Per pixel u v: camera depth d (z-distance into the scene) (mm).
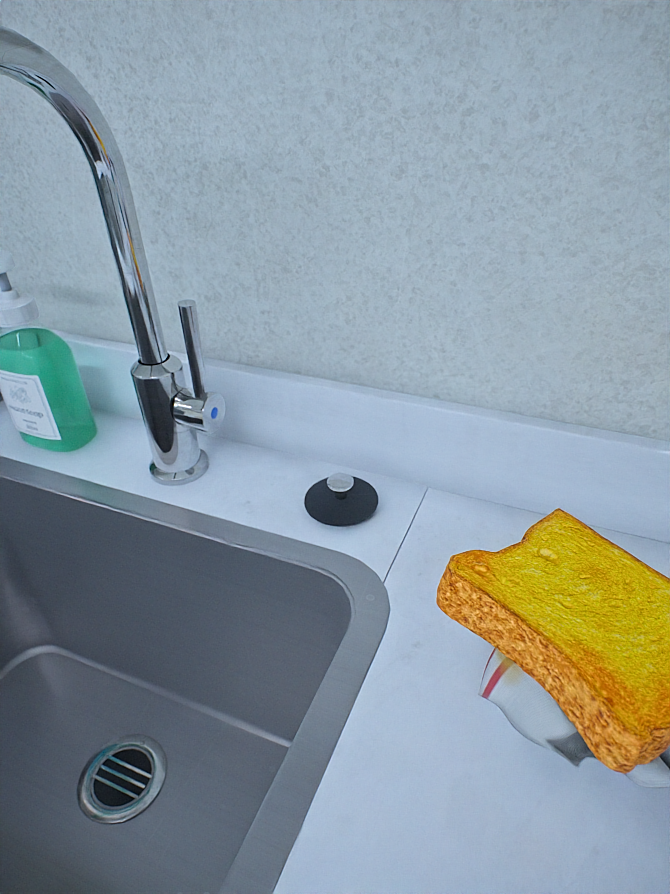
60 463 572
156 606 568
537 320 423
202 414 488
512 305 424
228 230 481
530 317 424
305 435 550
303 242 461
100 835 537
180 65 423
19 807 559
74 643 679
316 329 500
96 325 599
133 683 658
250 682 572
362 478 538
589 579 331
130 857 522
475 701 363
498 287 421
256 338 529
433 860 297
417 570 448
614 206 366
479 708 359
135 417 630
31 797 565
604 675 272
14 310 511
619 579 336
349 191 425
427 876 291
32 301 523
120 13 419
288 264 476
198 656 585
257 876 292
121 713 630
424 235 422
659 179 350
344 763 336
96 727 619
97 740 608
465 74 359
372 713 359
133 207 425
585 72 336
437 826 309
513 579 322
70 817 550
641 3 311
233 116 428
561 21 328
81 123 376
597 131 349
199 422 491
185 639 578
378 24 362
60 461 575
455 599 318
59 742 607
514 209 389
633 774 291
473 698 365
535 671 292
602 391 433
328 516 485
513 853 298
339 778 330
